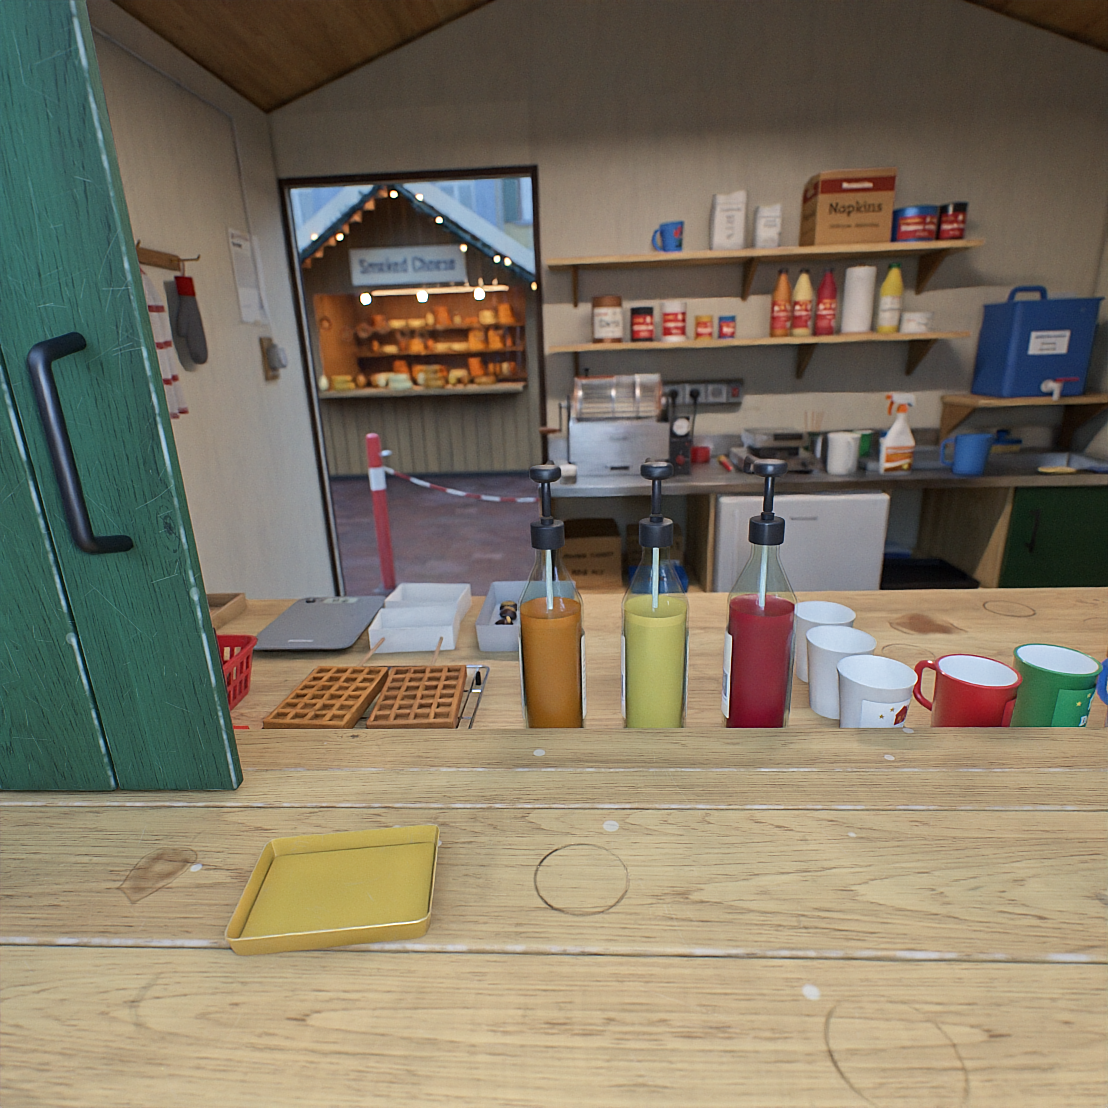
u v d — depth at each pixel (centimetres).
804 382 267.6
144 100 179.0
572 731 71.2
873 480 219.1
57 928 48.4
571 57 238.3
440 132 247.5
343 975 44.0
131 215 173.1
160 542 55.1
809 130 241.4
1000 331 242.7
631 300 261.6
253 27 200.6
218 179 214.2
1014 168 241.7
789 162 244.7
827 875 50.8
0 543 55.7
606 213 252.8
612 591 246.7
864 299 242.2
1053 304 231.6
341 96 245.6
